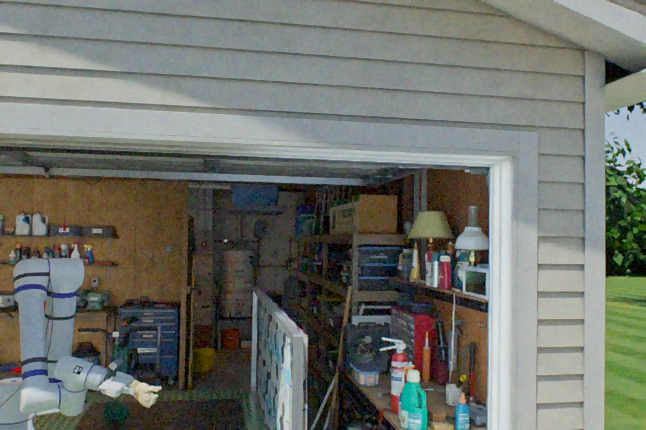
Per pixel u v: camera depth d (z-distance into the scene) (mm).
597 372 2384
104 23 2089
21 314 2419
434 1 2314
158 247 7162
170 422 2957
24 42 2041
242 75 2167
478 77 2342
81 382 2291
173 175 4303
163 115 2106
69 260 2621
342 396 4020
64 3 2061
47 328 2598
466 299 2812
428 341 3596
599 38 2316
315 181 4494
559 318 2365
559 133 2401
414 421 2585
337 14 2244
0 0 2025
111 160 3771
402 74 2284
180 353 6570
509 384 2336
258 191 6603
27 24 2040
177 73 2124
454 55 2323
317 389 5795
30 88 2035
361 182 4512
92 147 2206
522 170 2352
